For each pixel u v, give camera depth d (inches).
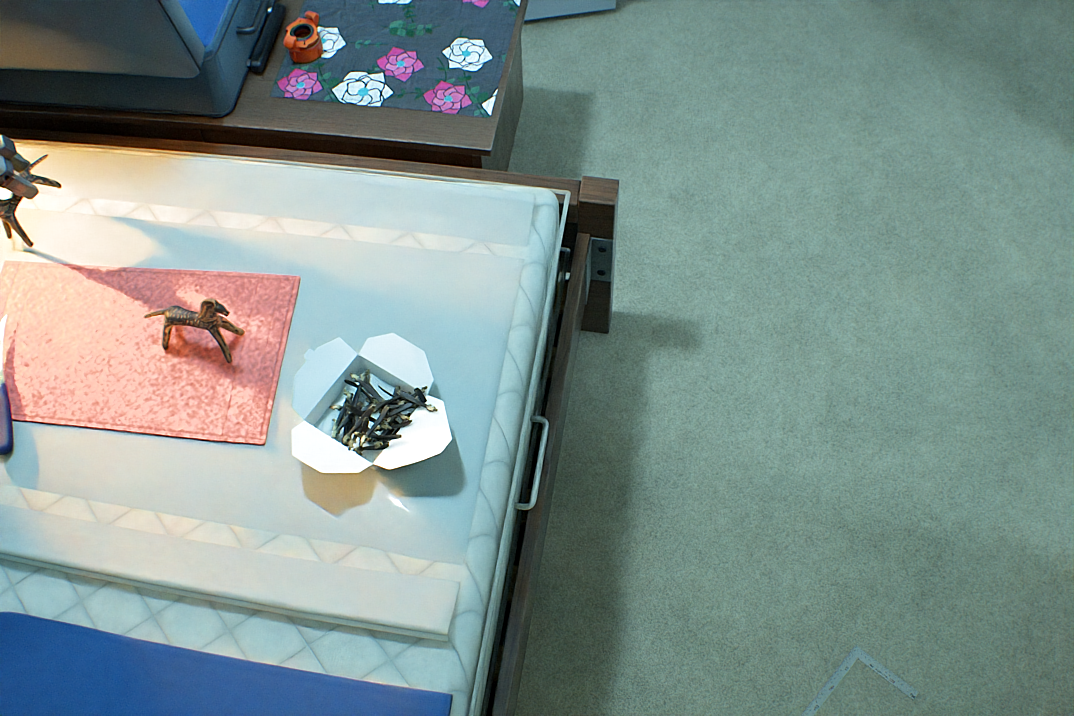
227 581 76.33
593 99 120.96
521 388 83.14
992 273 110.88
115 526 78.13
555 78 122.34
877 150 117.68
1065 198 114.95
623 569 98.36
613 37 124.91
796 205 114.62
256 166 91.68
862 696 92.94
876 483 101.34
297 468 79.92
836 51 123.87
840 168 116.65
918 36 124.99
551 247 89.04
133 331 84.73
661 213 114.35
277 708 72.30
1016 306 109.18
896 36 124.96
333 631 74.76
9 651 73.84
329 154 96.07
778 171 116.51
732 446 103.20
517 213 88.99
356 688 72.88
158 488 79.37
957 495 100.64
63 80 95.01
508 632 81.45
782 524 99.85
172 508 78.70
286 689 72.85
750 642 95.28
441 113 96.49
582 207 93.49
